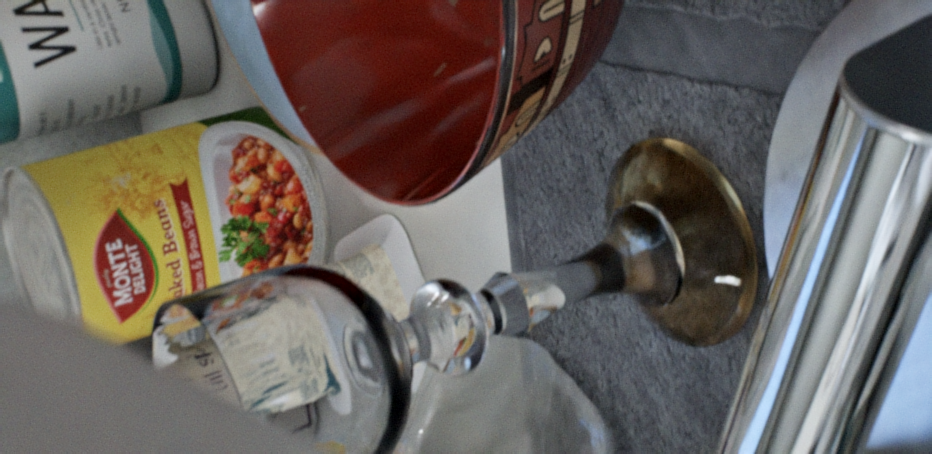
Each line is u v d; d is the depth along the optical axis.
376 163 0.369
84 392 0.063
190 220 0.522
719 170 0.352
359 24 0.392
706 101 0.350
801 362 0.234
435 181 0.348
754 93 0.335
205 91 0.607
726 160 0.349
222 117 0.560
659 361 0.394
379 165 0.368
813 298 0.228
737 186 0.349
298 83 0.386
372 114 0.381
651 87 0.366
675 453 0.399
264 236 0.538
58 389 0.062
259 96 0.547
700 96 0.351
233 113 0.564
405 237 0.502
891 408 0.322
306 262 0.557
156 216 0.516
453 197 0.470
